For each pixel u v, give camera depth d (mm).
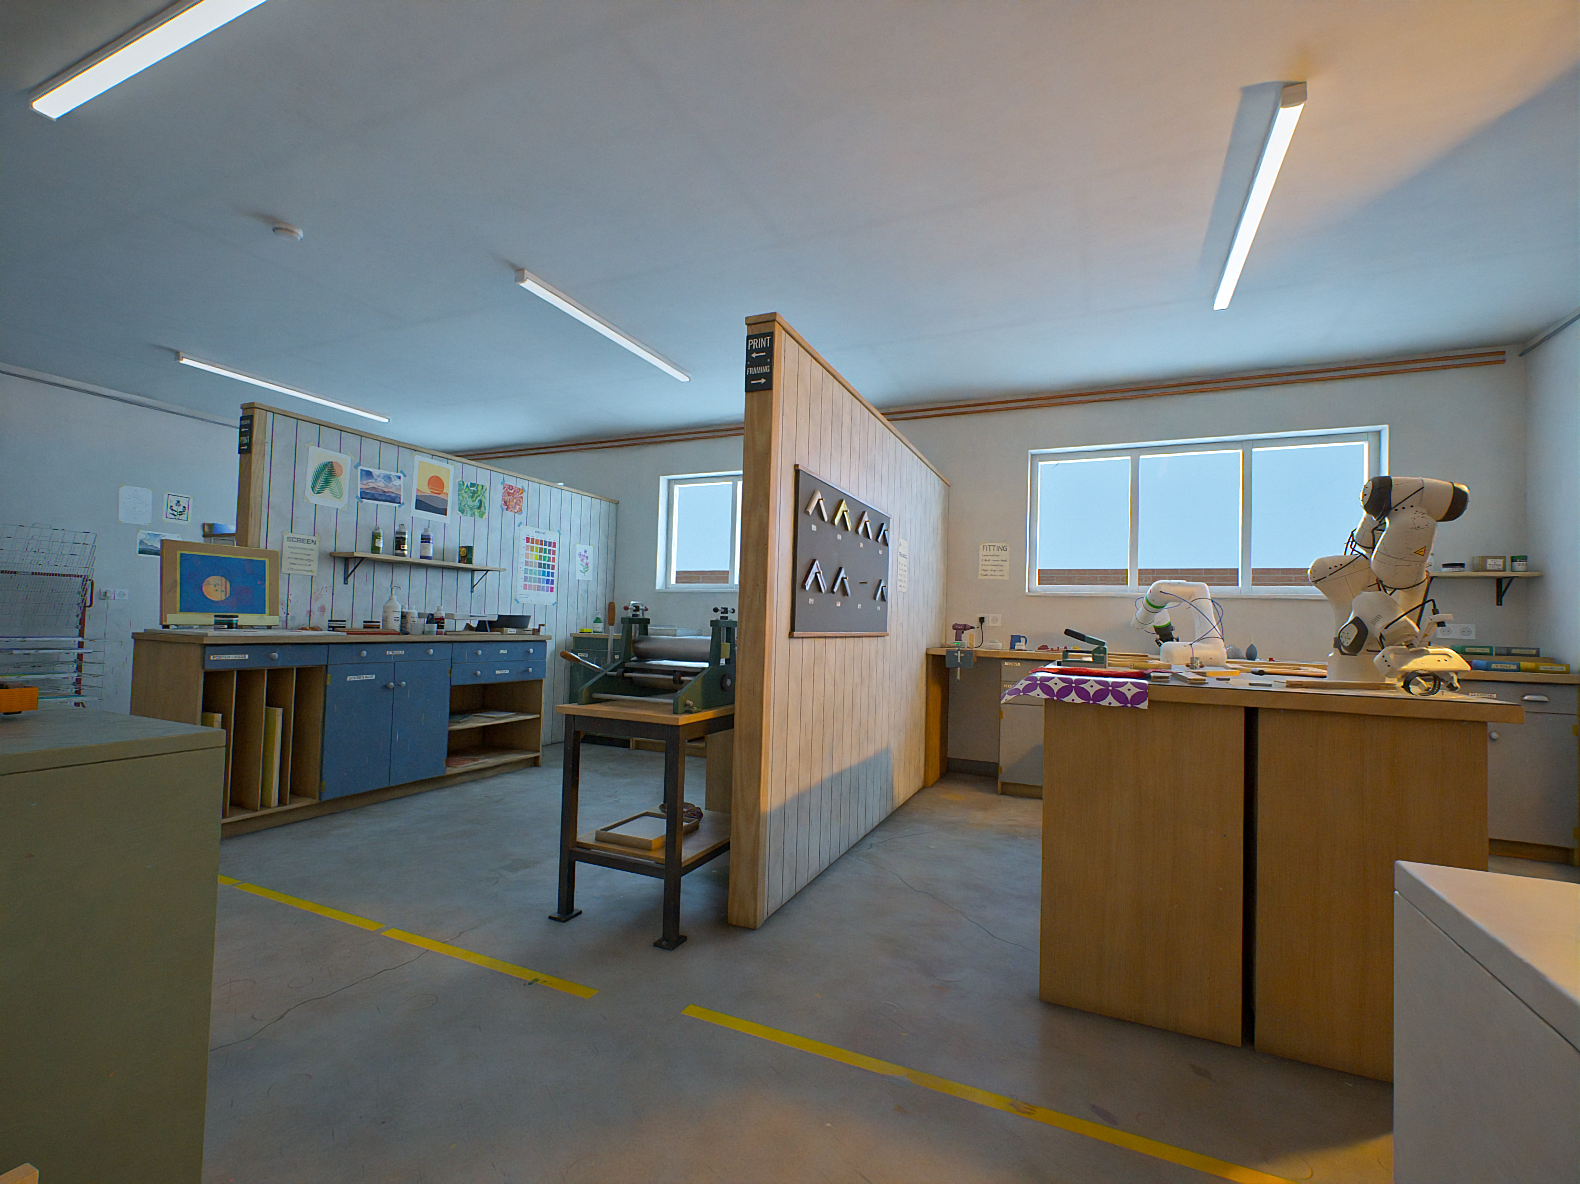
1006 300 3549
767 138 2416
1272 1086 1610
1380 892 1658
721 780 3242
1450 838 1610
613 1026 1767
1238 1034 1762
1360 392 4160
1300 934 1718
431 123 2392
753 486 2416
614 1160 1331
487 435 6534
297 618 3858
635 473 6311
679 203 2808
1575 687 3303
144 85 2257
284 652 3270
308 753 3471
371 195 2817
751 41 2015
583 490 6548
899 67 2092
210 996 728
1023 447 4938
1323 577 2101
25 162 2672
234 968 1995
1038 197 2698
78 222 3083
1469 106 2176
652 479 6232
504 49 2070
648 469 6254
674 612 6079
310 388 5302
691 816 2676
